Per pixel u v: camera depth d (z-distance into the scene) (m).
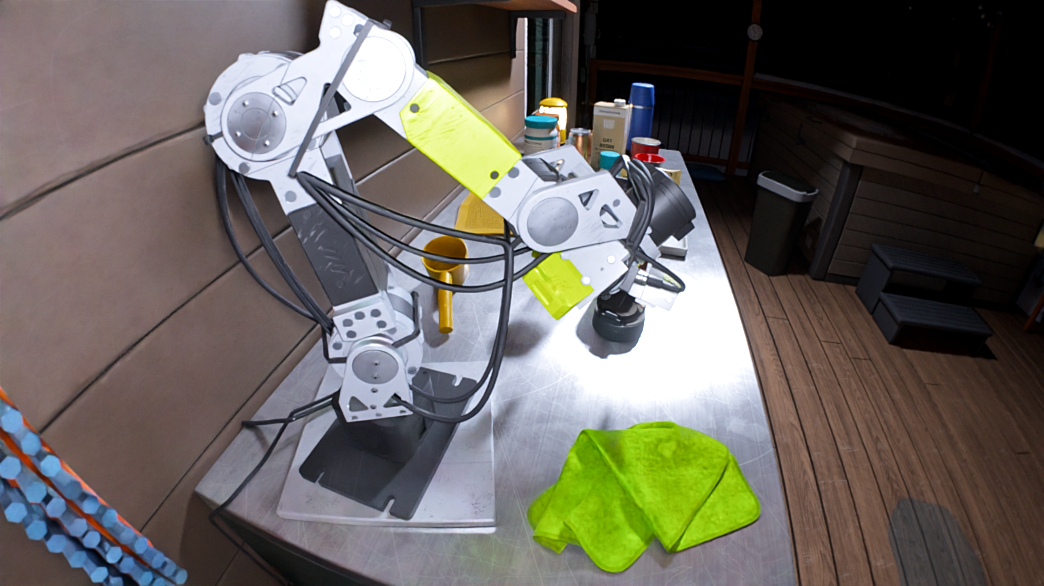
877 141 1.806
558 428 0.440
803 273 2.434
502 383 0.497
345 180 0.279
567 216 0.282
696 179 3.915
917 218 1.937
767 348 1.841
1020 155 2.251
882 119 2.765
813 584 0.913
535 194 0.271
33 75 0.158
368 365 0.314
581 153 1.111
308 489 0.351
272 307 0.464
